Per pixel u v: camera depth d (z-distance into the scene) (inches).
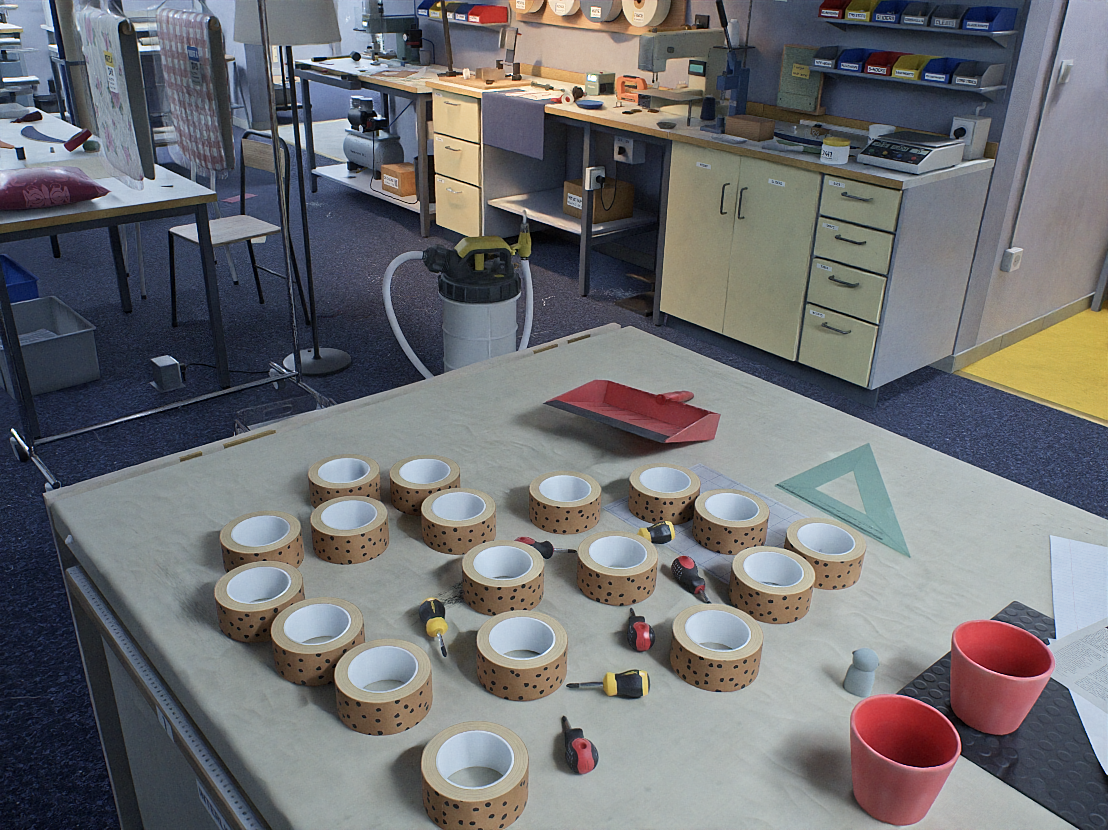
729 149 155.82
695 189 164.56
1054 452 140.30
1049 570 56.98
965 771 43.07
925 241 144.49
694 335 177.15
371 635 50.50
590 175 183.48
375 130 250.79
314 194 265.65
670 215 170.47
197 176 281.52
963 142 147.45
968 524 61.29
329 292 195.08
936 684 47.84
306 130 259.91
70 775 83.78
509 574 55.10
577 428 72.03
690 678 47.48
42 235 128.79
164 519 59.84
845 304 148.19
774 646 50.38
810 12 167.03
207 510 60.84
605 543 55.47
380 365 163.18
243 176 176.50
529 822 40.14
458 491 59.73
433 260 126.21
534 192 220.14
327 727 44.63
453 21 227.78
